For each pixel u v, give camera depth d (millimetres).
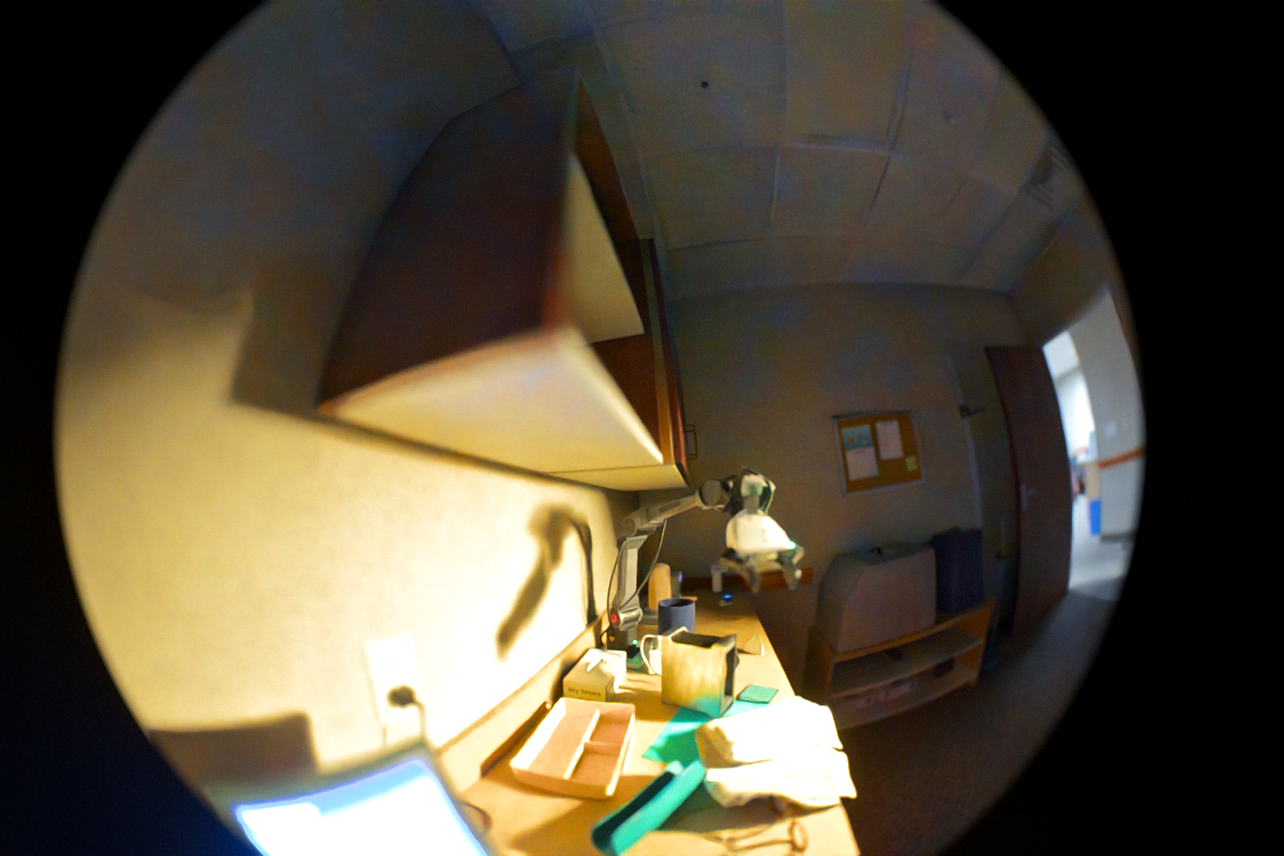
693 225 1391
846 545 1354
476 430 322
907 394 1386
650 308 709
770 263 1607
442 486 407
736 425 1716
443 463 414
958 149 412
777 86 597
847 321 1610
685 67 602
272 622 148
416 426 299
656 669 663
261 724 84
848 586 1032
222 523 128
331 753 131
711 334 1887
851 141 707
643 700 546
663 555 1673
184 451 101
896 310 1494
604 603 1008
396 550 313
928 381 1339
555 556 712
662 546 1687
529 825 193
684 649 524
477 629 416
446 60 328
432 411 255
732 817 182
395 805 79
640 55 571
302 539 203
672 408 640
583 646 741
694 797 240
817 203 1110
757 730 336
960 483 1132
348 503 263
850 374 1547
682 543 1658
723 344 1848
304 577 195
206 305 113
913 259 1249
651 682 626
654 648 694
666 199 1241
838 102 558
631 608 825
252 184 119
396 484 330
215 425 132
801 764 230
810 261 1529
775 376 1702
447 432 326
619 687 612
